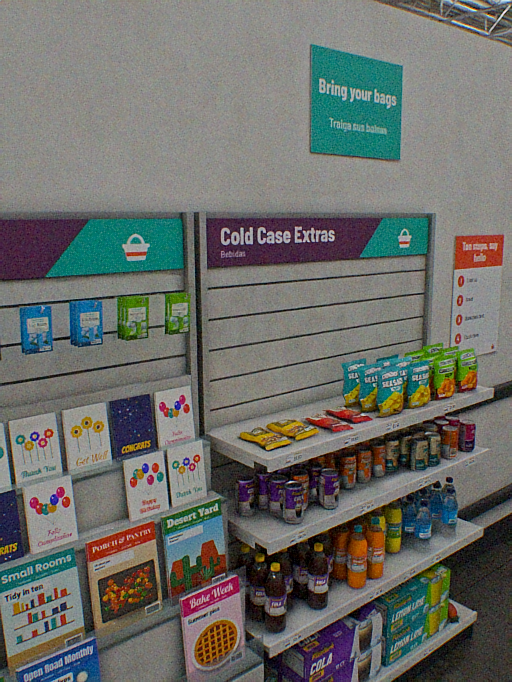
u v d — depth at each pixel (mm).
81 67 1672
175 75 1853
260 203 2126
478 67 2801
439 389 2370
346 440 2000
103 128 1737
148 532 1756
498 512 3522
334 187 2336
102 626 1675
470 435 2551
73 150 1693
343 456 2203
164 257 1864
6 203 1602
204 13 1884
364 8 2302
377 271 2498
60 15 1617
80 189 1721
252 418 2185
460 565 3333
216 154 1985
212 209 2006
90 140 1719
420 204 2674
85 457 1753
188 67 1877
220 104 1968
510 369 3370
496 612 2940
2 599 1511
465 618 2692
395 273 2576
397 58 2454
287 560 2077
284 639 1953
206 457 1979
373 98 2390
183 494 1911
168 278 1894
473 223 2948
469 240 2935
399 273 2588
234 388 2119
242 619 1948
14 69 1565
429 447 2403
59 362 1713
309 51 2165
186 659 1786
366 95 2363
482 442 3293
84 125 1702
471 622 2717
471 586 3155
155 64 1807
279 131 2133
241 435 1969
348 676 2250
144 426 1868
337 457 2252
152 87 1812
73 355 1736
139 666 1721
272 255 2129
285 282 2204
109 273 1769
